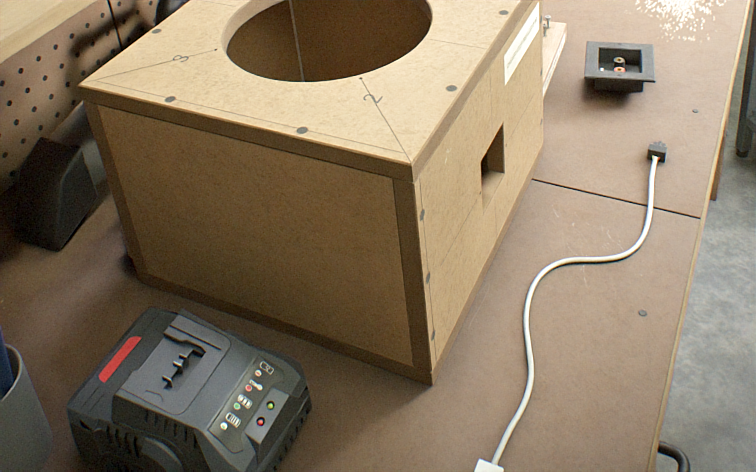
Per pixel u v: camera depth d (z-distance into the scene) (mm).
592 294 723
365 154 569
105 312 752
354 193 592
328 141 583
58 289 782
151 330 661
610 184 843
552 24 1077
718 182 1992
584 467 590
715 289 1788
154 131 661
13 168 919
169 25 753
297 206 627
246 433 577
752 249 1876
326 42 930
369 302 642
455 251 662
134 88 665
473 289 722
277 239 657
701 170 849
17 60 904
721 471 1445
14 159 918
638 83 949
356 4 886
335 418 640
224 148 633
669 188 830
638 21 1116
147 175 694
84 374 695
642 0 1164
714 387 1586
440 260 632
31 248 833
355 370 676
